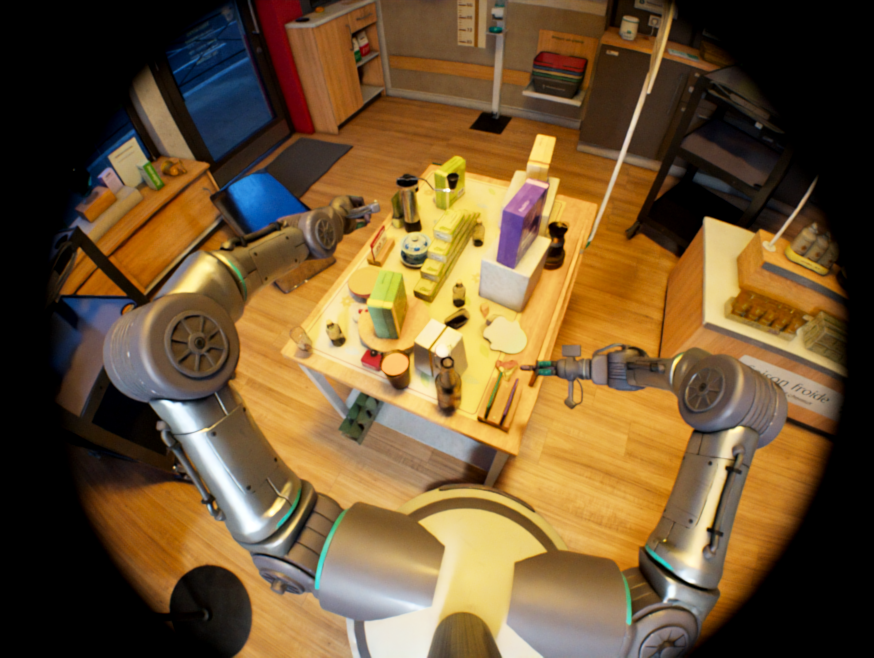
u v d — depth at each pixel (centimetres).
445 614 27.9
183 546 136.4
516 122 316.6
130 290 118.4
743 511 136.9
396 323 89.0
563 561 31.5
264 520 29.2
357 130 317.2
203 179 219.7
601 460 153.6
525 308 103.9
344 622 122.8
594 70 263.4
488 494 38.0
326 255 43.1
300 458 158.0
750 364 137.7
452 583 29.3
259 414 170.0
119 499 145.9
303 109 296.6
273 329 197.4
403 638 27.6
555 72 252.3
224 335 27.5
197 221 227.1
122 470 153.9
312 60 260.1
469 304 105.3
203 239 238.1
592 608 27.6
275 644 117.5
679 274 181.6
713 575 27.0
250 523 28.8
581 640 26.4
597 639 26.3
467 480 151.2
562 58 262.0
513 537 32.8
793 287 125.3
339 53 271.1
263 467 30.4
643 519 139.2
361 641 29.3
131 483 150.6
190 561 133.2
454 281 110.3
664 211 214.9
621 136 257.3
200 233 232.6
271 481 30.9
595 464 152.8
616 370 54.7
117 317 121.4
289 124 311.0
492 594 28.7
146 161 187.6
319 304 107.0
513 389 80.8
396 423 137.5
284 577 30.8
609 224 236.8
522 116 320.1
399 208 118.9
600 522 139.7
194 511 144.8
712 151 171.5
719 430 31.6
